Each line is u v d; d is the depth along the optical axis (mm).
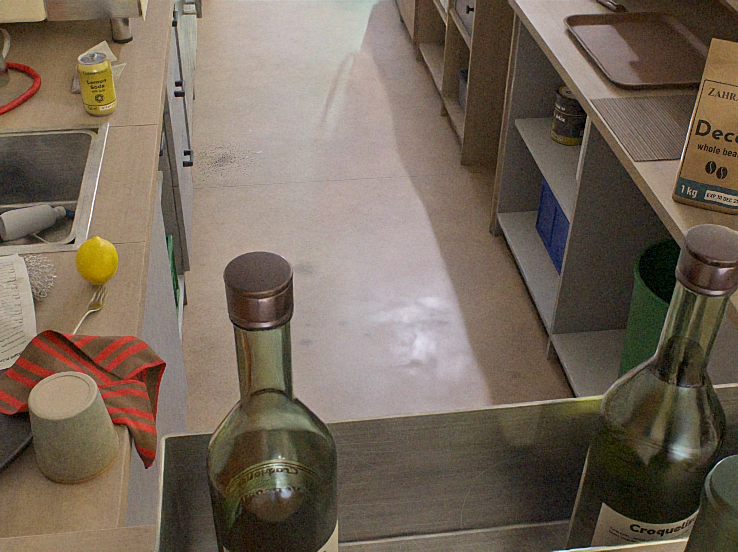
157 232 1894
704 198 1669
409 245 3034
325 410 2424
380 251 3004
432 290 2843
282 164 3441
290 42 4357
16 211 1687
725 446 659
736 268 452
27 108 1811
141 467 1430
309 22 4560
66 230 1747
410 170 3422
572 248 2356
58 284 1360
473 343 2648
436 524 668
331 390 2484
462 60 3629
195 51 3905
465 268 2938
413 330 2690
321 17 4615
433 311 2761
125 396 1171
